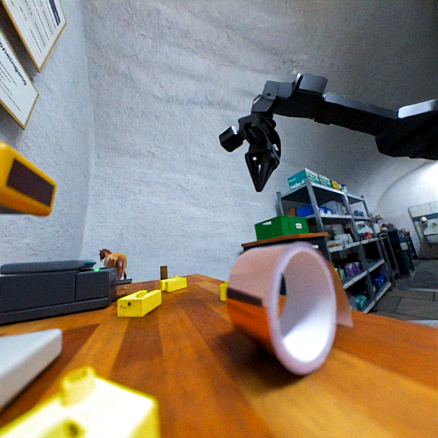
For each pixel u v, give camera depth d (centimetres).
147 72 87.2
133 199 106.3
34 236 46.7
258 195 168.7
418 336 9.2
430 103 17.4
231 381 8.6
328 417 5.7
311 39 95.8
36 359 8.7
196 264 116.7
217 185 142.9
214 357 11.1
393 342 9.3
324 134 173.7
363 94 141.9
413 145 21.7
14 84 31.8
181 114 108.8
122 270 41.6
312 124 157.7
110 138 96.4
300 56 104.2
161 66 87.5
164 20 73.1
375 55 109.5
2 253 34.7
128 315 21.2
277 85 24.8
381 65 117.5
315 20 86.8
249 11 78.3
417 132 20.7
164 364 10.6
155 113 101.8
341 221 193.7
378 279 178.4
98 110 87.8
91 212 92.8
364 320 12.8
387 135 22.8
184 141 118.6
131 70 83.8
